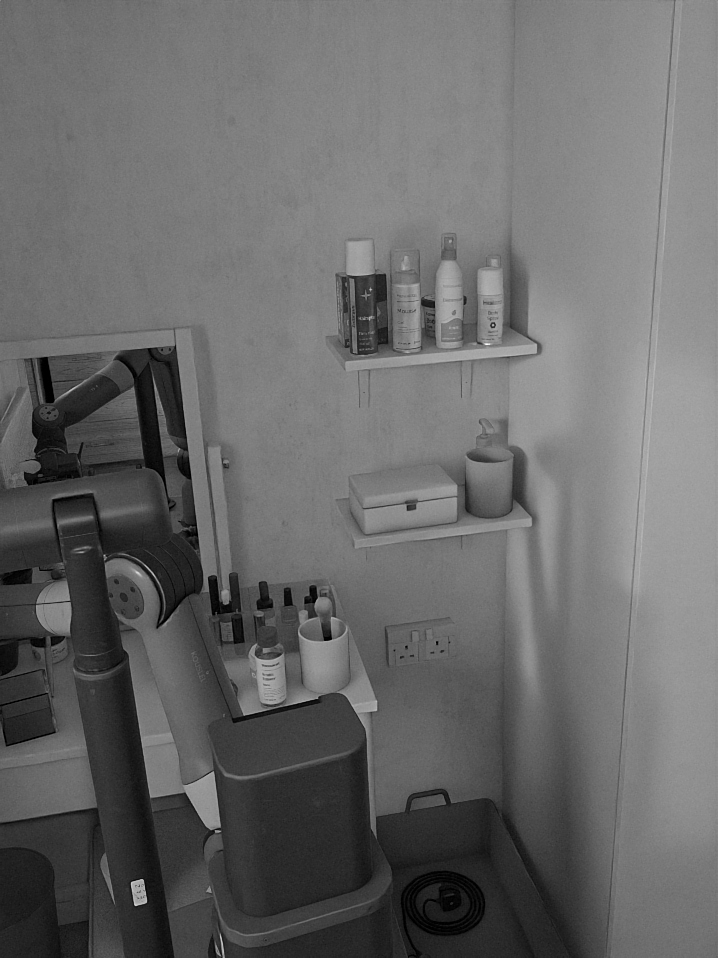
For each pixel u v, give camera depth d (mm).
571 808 1778
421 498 1722
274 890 870
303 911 883
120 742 908
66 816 2030
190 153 1609
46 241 1613
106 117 1563
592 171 1391
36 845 2041
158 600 1061
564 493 1637
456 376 1848
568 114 1450
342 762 846
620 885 1616
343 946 901
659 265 1235
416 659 2024
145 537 892
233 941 871
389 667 2018
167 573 1072
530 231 1655
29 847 2039
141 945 999
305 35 1579
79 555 835
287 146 1635
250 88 1591
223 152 1618
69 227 1612
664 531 1376
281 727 881
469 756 2188
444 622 2020
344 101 1628
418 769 2173
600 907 1690
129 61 1541
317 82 1608
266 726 883
